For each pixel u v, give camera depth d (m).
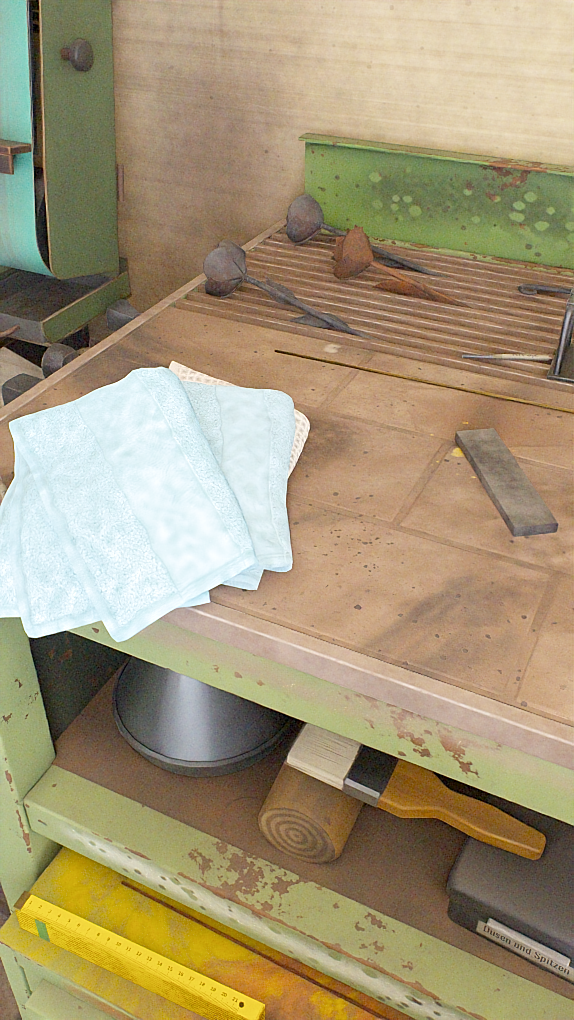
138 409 0.557
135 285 1.272
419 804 0.700
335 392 0.747
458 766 0.504
